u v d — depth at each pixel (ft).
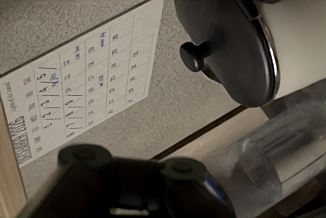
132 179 0.595
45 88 2.860
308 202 10.639
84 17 2.600
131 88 3.401
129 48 3.013
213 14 1.698
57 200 0.537
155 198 0.594
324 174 3.780
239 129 5.431
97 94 3.220
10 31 2.385
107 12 2.670
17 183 1.568
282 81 1.698
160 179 0.595
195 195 0.570
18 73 2.625
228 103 4.657
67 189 0.553
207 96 4.265
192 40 1.912
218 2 1.659
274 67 1.652
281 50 1.641
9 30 2.376
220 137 5.289
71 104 3.143
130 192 0.595
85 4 2.527
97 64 2.958
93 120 3.457
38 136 3.223
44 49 2.623
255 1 1.615
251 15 1.585
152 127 4.139
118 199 0.598
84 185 0.569
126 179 0.595
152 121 4.048
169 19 3.044
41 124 3.132
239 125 5.326
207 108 4.472
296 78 1.716
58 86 2.914
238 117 5.111
